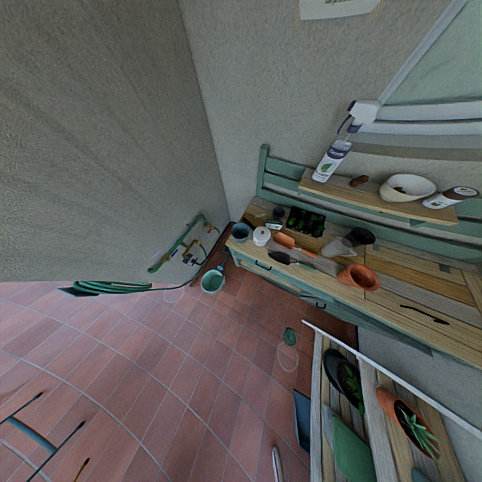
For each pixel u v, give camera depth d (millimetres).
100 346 1224
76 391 1129
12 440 1076
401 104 580
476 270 752
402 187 547
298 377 1136
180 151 648
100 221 487
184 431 1029
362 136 625
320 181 580
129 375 1142
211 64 565
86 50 380
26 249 405
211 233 1334
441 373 788
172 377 1126
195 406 1066
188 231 891
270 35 459
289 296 1408
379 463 690
